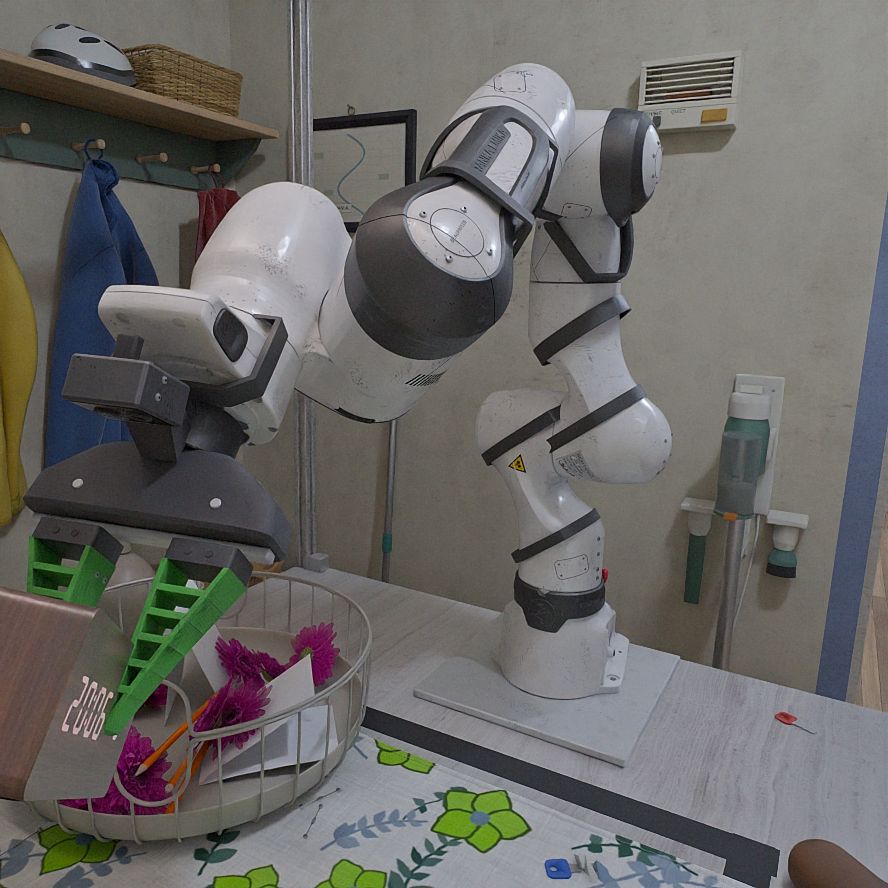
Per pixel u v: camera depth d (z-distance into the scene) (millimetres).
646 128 719
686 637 1776
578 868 677
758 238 1555
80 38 1543
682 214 1618
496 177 483
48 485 404
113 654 324
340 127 1979
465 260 411
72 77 1484
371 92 1930
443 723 904
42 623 276
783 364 1573
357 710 881
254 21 2066
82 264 1679
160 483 396
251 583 1970
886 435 1583
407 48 1861
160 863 674
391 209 417
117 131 1816
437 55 1826
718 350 1631
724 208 1577
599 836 722
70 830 684
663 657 1060
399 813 746
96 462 409
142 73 1726
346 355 466
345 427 2155
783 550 1586
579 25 1654
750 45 1502
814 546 1605
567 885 661
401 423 2060
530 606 947
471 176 451
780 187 1520
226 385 408
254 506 384
